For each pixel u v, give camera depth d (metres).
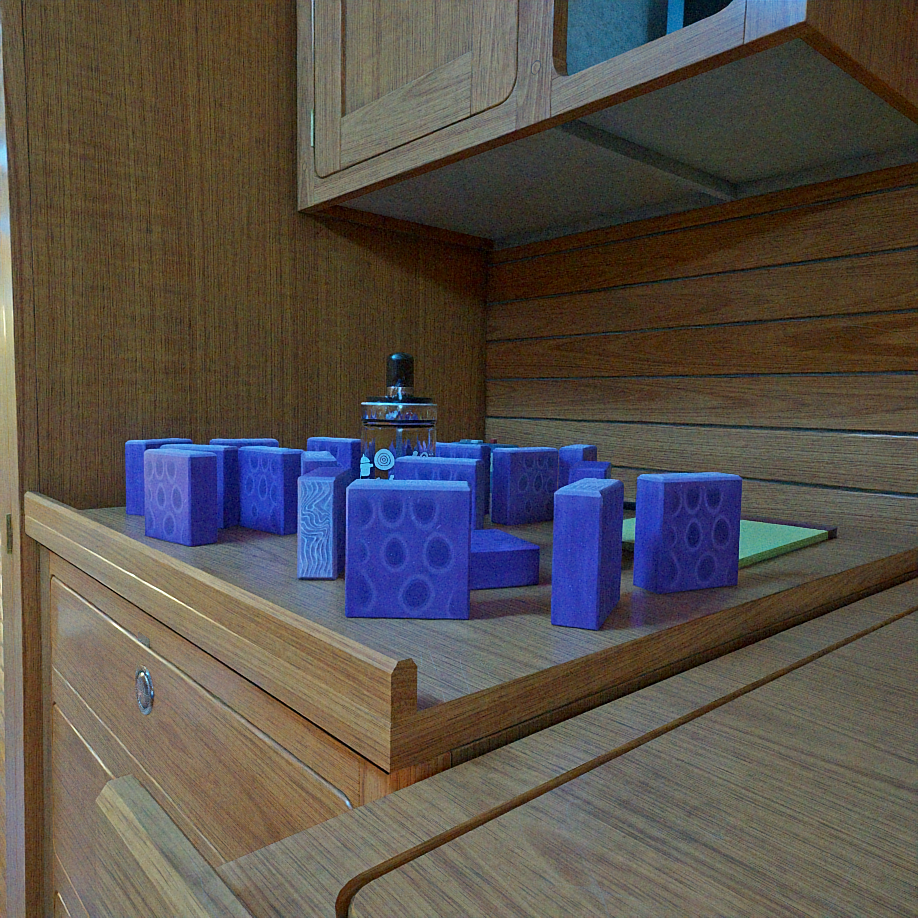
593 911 0.199
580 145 0.639
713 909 0.202
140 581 0.468
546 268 1.015
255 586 0.454
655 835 0.235
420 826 0.237
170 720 0.469
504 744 0.306
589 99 0.550
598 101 0.547
